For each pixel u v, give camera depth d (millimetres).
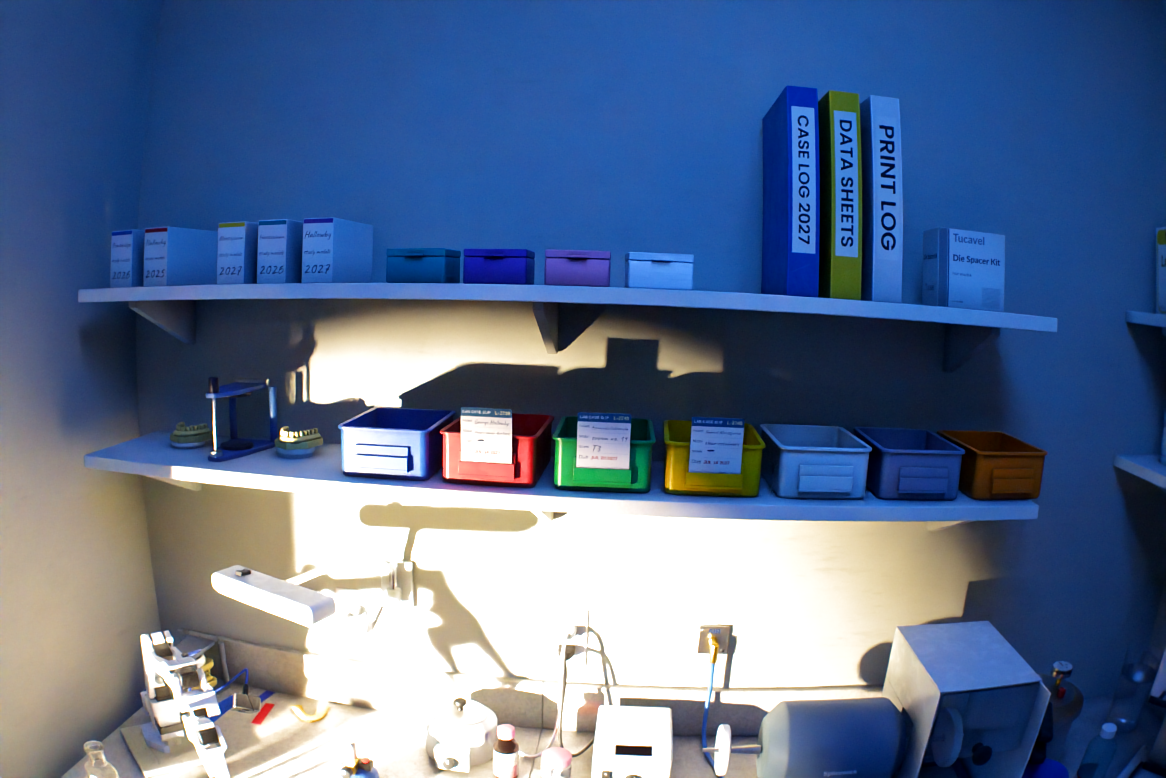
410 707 1429
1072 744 1126
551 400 1340
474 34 1275
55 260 1137
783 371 1290
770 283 1171
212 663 1400
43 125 1042
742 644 1357
